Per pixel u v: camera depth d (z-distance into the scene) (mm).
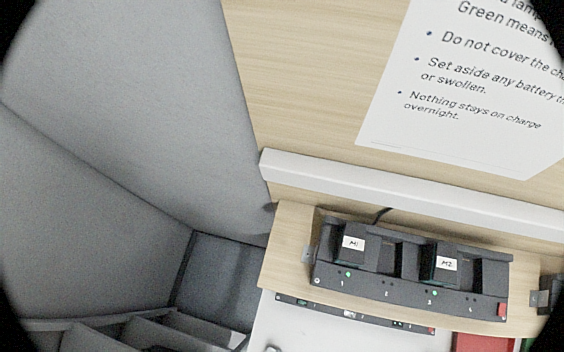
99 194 823
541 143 194
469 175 273
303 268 469
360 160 305
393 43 159
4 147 488
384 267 441
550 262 441
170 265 1415
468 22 131
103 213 856
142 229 1101
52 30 230
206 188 641
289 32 171
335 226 449
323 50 178
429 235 481
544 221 275
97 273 868
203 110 312
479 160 243
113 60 260
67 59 274
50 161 623
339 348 681
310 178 318
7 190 512
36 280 620
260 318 720
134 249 1068
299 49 182
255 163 421
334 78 199
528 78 147
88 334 708
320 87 212
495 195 293
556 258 443
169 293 1461
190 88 277
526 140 198
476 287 412
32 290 606
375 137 255
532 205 284
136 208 1035
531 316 406
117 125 418
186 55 231
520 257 452
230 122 322
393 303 397
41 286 638
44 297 650
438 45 150
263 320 718
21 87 368
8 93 402
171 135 402
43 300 646
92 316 864
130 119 384
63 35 235
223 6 163
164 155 495
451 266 370
